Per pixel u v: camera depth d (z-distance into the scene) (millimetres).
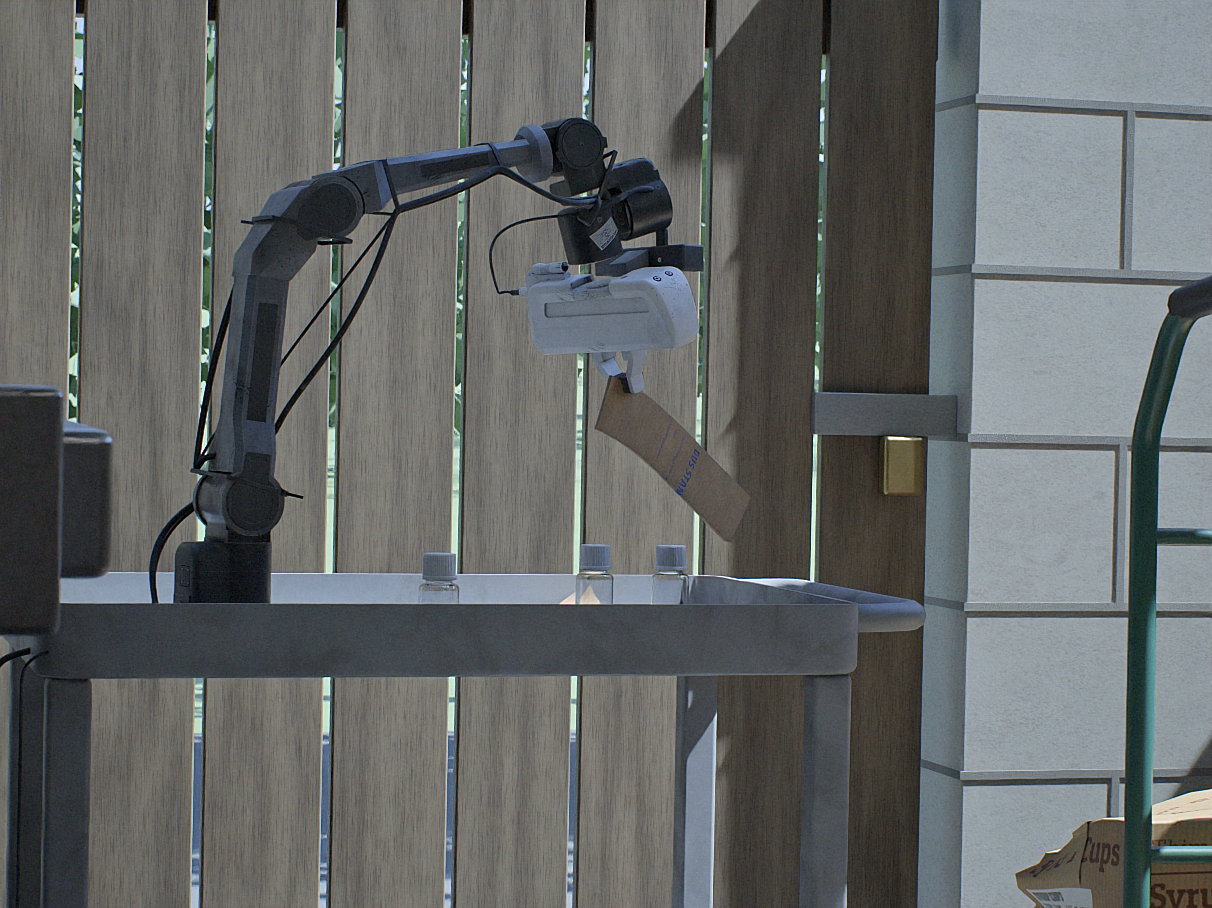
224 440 2708
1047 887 2837
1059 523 3475
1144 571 2615
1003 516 3456
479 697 3339
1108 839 2718
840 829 2766
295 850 3285
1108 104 3480
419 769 3321
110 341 3217
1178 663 3522
